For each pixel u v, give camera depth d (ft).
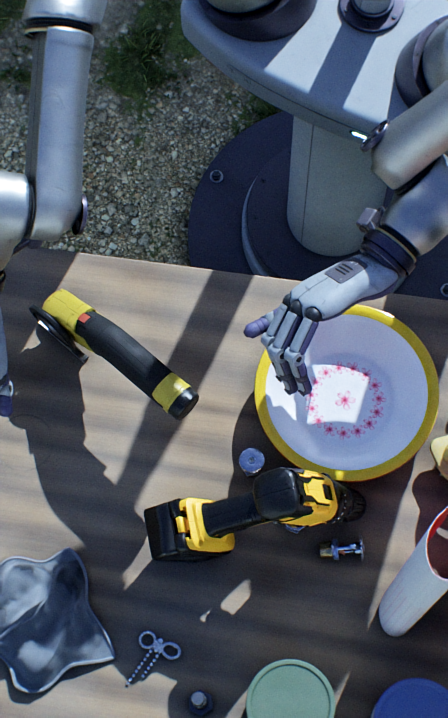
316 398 5.697
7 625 5.366
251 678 5.403
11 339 5.816
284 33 6.410
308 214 8.024
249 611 5.476
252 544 5.551
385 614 5.249
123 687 5.403
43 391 5.749
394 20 6.417
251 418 5.698
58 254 5.920
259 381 5.577
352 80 6.360
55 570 5.458
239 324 5.814
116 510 5.601
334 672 5.402
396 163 5.043
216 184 8.967
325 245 8.329
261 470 5.635
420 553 4.177
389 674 5.396
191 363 5.770
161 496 5.614
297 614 5.469
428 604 4.533
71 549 5.525
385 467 5.467
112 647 5.437
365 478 5.457
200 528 5.205
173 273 5.884
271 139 9.049
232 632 5.454
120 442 5.681
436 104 4.875
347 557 5.528
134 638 5.456
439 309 5.814
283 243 8.512
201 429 5.689
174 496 5.613
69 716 5.376
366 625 5.451
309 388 5.180
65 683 5.412
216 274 5.879
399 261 5.105
